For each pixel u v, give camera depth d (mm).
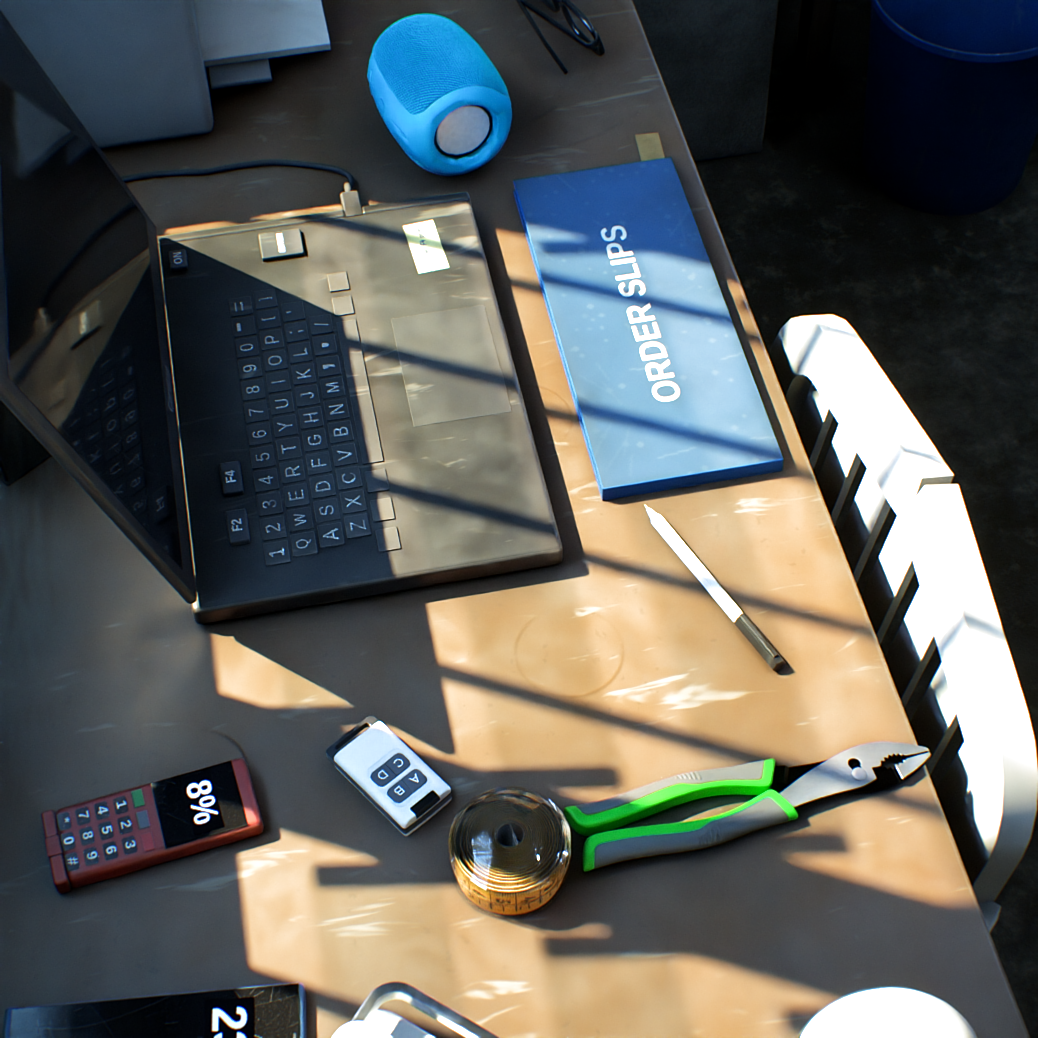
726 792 1058
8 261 1017
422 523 1163
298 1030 971
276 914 1021
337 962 1003
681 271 1307
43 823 1045
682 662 1119
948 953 1000
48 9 1305
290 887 1031
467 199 1348
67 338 1063
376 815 1058
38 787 1074
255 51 1453
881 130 2411
